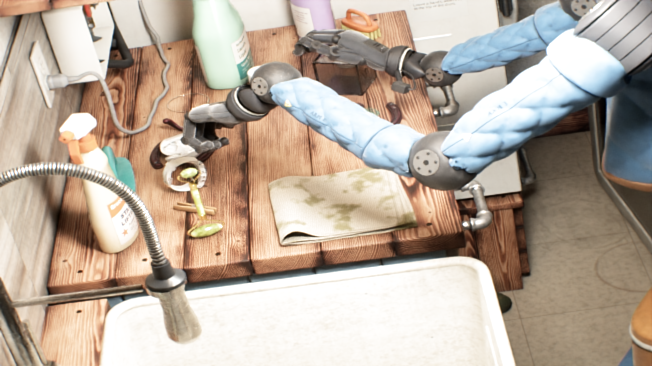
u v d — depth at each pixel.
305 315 2.181
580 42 1.760
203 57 2.638
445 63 2.428
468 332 2.215
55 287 2.193
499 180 3.200
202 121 2.189
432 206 2.236
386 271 2.136
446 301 2.177
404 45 2.734
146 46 2.893
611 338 3.192
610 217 3.605
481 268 2.102
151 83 2.744
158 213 2.330
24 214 2.156
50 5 2.082
